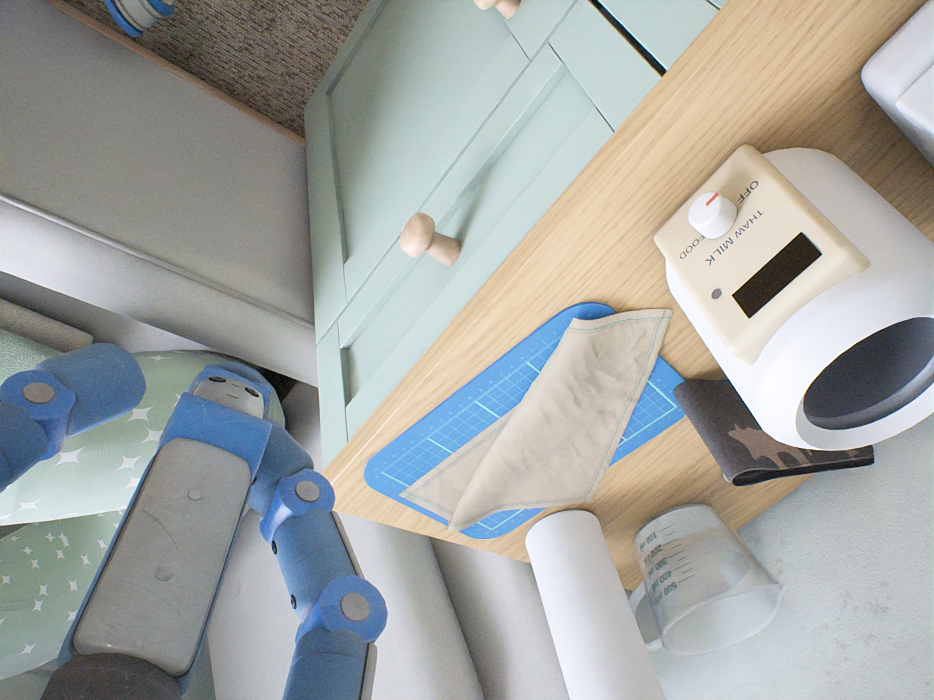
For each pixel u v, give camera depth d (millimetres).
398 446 547
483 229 543
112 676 95
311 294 795
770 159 422
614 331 503
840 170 413
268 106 1199
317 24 1127
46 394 171
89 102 775
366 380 613
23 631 822
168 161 794
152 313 716
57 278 670
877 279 343
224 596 1028
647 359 531
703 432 523
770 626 702
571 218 439
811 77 406
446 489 594
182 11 1079
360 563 812
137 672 97
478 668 752
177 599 106
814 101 416
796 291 353
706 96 401
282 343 772
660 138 413
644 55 468
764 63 394
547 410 528
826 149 441
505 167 549
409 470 570
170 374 686
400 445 547
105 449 634
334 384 644
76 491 641
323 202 860
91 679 94
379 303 638
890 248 355
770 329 364
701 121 411
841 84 412
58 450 179
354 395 622
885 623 624
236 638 980
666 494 671
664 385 559
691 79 392
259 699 908
